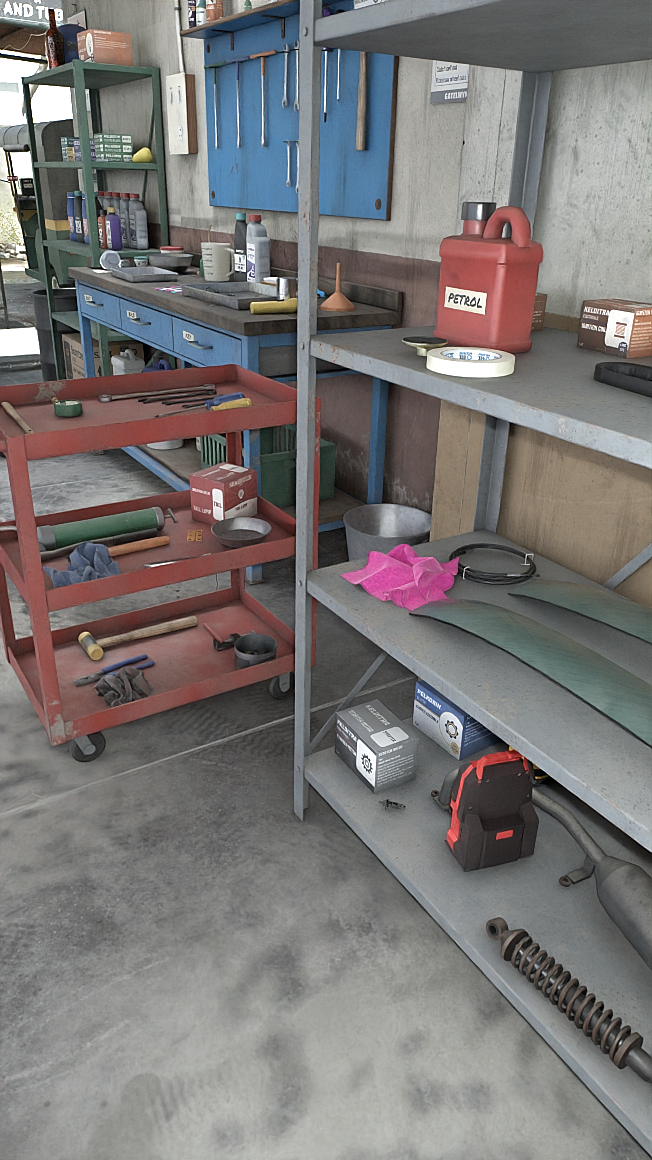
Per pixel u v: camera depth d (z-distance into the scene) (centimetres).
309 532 147.9
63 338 467.8
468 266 119.9
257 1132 115.5
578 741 106.3
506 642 118.9
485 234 119.2
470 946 128.0
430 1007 133.8
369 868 160.6
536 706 113.3
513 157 140.9
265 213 320.4
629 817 93.9
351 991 136.1
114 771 185.0
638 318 118.9
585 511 151.4
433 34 104.4
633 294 133.1
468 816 137.9
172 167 381.6
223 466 211.2
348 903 152.7
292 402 176.0
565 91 135.7
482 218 119.4
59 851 162.7
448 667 121.9
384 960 141.7
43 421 173.4
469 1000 135.1
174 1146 113.6
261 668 199.7
